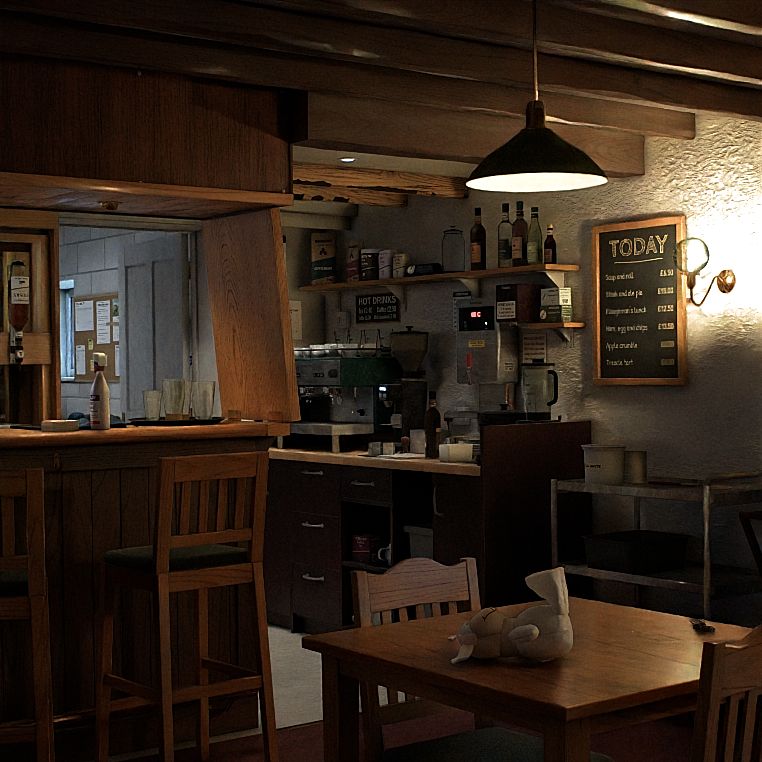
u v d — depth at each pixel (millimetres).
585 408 6051
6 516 3754
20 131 4258
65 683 4653
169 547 4183
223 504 4297
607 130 5315
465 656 2659
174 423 4940
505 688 2479
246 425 4973
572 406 6116
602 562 5388
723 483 5391
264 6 3803
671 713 2548
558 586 2664
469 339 6467
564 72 4487
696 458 5569
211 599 4988
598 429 5992
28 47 3865
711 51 4248
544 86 4438
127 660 4789
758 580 5031
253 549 4384
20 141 4258
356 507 6586
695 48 4208
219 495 4284
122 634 4779
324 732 2966
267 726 4367
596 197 5983
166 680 4151
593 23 3947
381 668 2748
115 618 4762
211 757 4710
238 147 4723
